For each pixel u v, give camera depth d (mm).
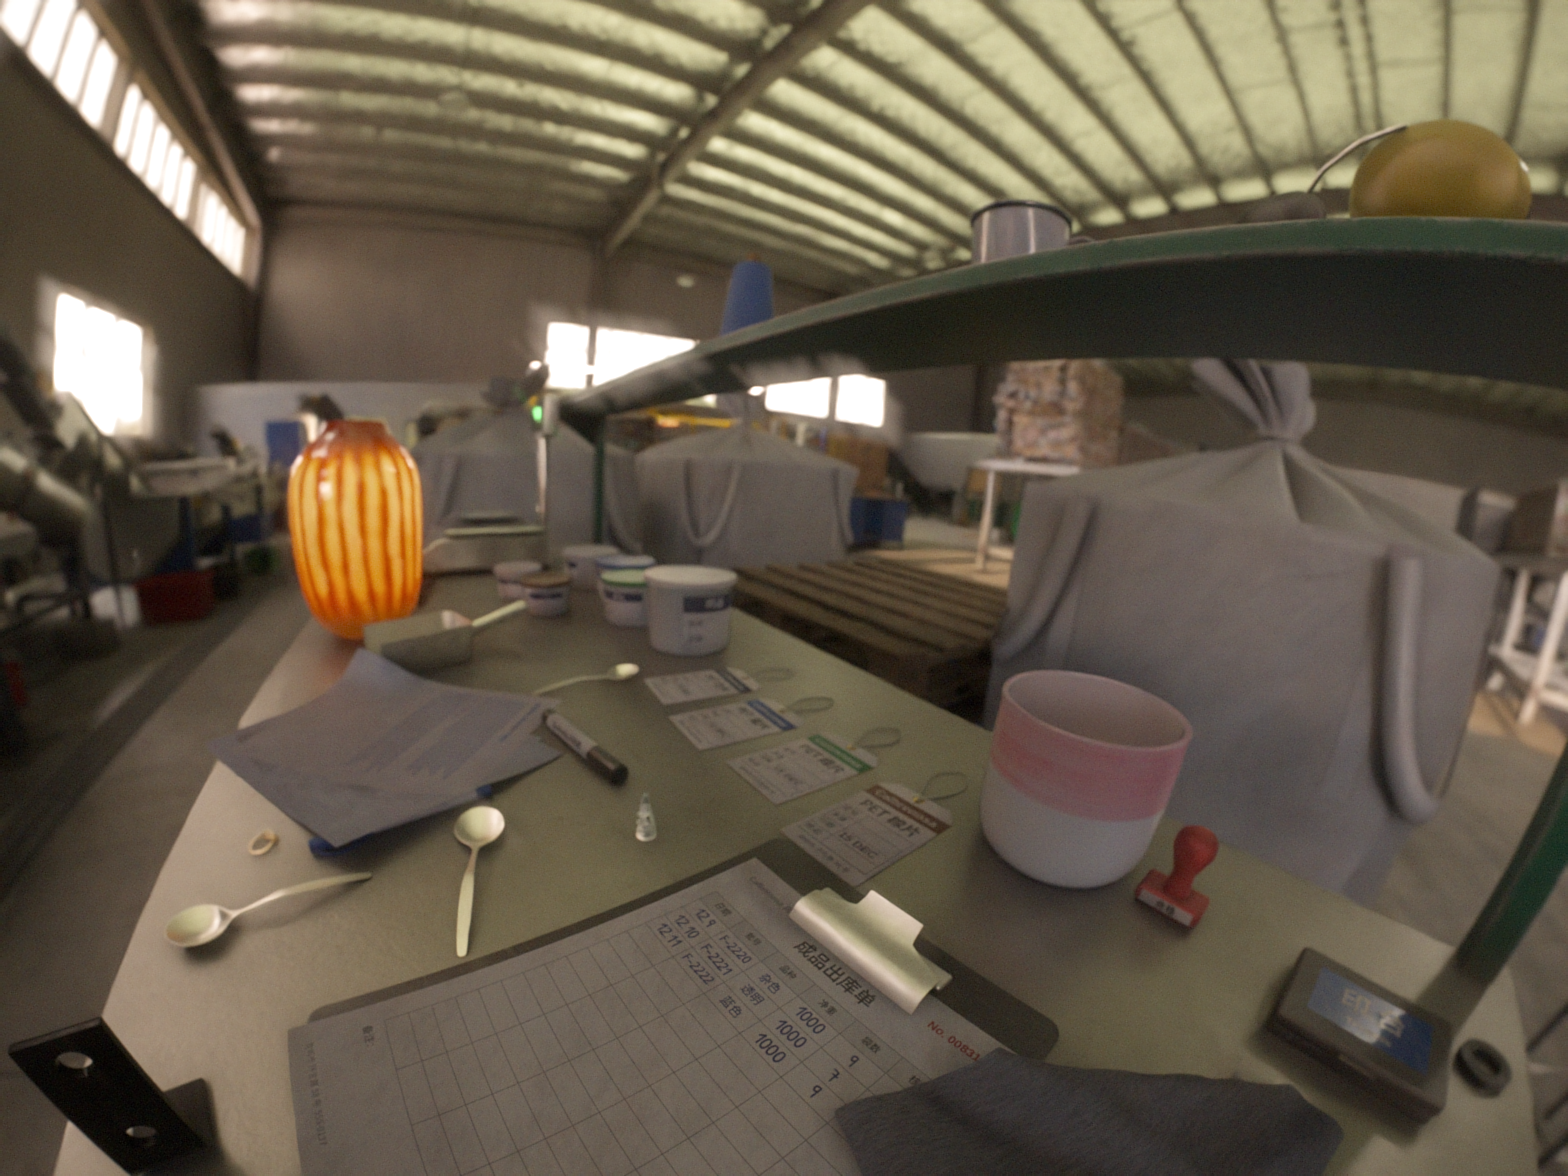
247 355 9450
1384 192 146
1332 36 3692
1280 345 284
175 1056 126
